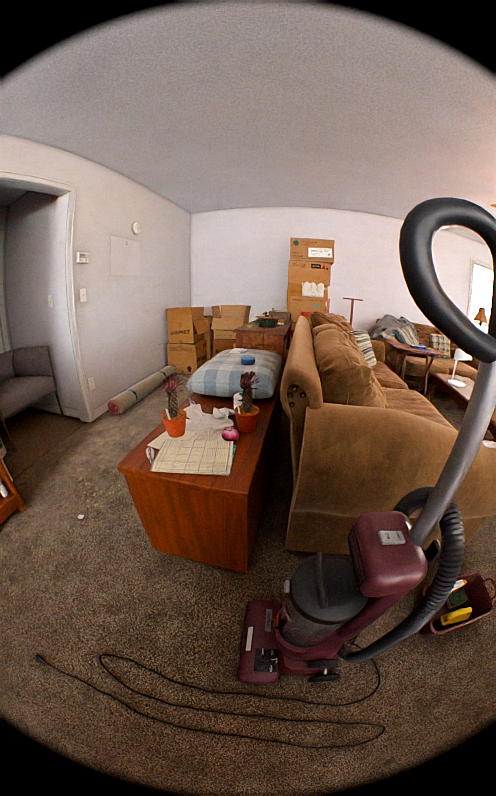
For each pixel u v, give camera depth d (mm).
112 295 2066
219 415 1002
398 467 539
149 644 529
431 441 546
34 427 1819
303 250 2770
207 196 2553
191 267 3564
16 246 1471
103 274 1879
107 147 1075
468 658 291
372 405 780
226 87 634
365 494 577
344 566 368
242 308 3613
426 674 318
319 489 595
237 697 374
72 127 652
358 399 735
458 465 217
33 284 1601
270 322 1806
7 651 238
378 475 551
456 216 123
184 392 2679
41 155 730
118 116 729
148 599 710
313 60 343
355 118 834
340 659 485
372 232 2839
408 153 1070
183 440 826
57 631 453
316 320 1852
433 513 248
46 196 1234
